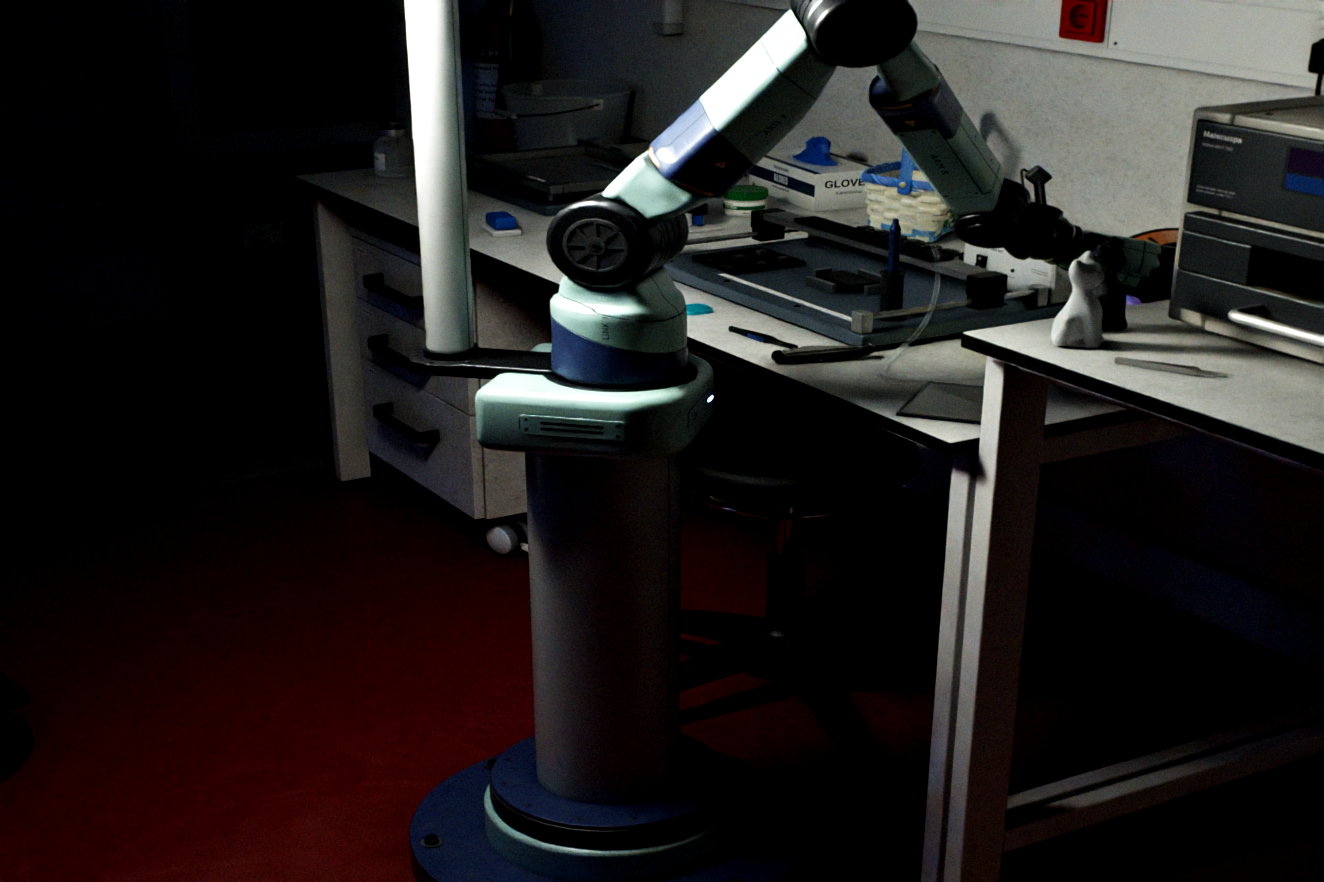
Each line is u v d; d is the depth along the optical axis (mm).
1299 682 2782
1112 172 2851
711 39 3657
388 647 3044
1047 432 2086
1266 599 2801
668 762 2349
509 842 2342
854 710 2831
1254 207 1829
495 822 2360
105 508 3641
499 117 4261
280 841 2480
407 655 3015
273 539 3487
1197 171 1878
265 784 2623
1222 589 2872
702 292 2636
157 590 3264
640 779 2325
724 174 1987
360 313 3547
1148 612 3017
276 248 4902
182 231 4622
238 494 3712
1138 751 2708
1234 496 2698
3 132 4281
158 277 4590
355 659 3002
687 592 3251
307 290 5243
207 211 4762
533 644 2298
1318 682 2751
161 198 4886
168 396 4312
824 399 2200
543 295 3216
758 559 3391
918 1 3007
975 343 1947
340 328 3589
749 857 2364
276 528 3539
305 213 4908
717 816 2369
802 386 2232
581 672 2249
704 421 2171
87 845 2471
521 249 2888
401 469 3566
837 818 2532
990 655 2132
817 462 2607
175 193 4595
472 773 2569
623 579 2191
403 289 3349
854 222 3065
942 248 2726
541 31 4209
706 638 3074
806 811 2550
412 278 3304
